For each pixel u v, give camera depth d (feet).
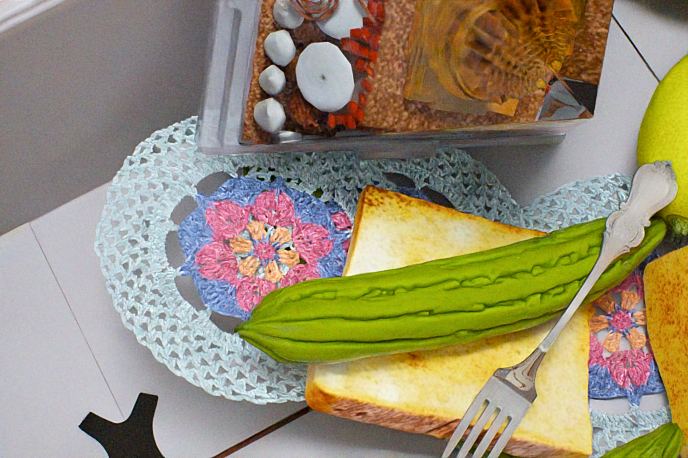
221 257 2.161
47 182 2.353
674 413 2.170
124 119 2.307
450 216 2.229
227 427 2.275
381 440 2.247
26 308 2.365
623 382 2.246
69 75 2.138
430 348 2.052
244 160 2.249
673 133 2.142
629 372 2.238
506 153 2.401
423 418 2.068
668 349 2.190
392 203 2.214
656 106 2.196
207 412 2.287
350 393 2.046
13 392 2.315
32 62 2.069
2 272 2.391
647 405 2.230
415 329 2.009
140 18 2.107
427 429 2.085
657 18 2.454
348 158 2.423
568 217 2.336
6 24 1.978
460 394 2.093
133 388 2.312
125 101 2.265
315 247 2.206
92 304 2.369
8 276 2.387
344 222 2.249
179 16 2.149
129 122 2.321
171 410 2.293
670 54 2.428
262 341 1.960
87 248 2.405
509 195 2.342
